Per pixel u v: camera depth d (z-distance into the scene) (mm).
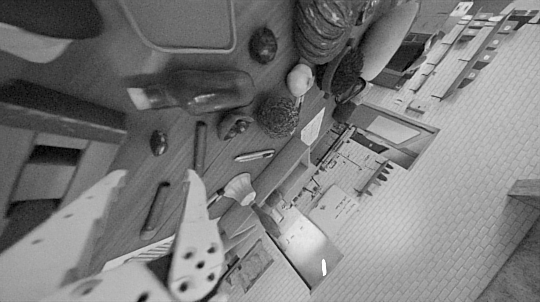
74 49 60
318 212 2270
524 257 1252
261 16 117
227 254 562
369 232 1915
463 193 1648
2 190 52
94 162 70
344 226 2064
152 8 69
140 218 152
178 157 143
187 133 135
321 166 1962
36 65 55
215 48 105
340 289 1822
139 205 141
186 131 132
